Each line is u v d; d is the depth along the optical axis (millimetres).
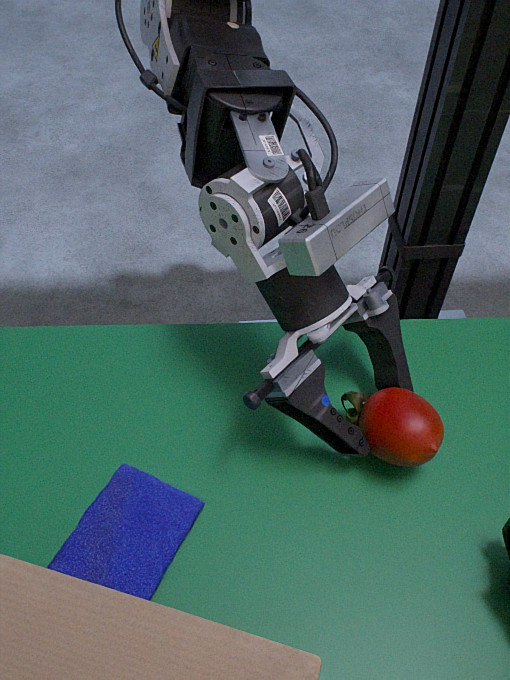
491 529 464
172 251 1815
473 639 414
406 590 434
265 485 483
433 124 545
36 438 506
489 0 469
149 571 429
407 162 619
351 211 395
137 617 316
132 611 318
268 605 425
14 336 575
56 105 2322
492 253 1838
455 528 464
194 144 460
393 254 679
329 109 2343
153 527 449
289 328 455
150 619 316
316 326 445
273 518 466
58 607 319
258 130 434
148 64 2541
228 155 475
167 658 304
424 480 489
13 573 329
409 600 429
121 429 513
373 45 2692
